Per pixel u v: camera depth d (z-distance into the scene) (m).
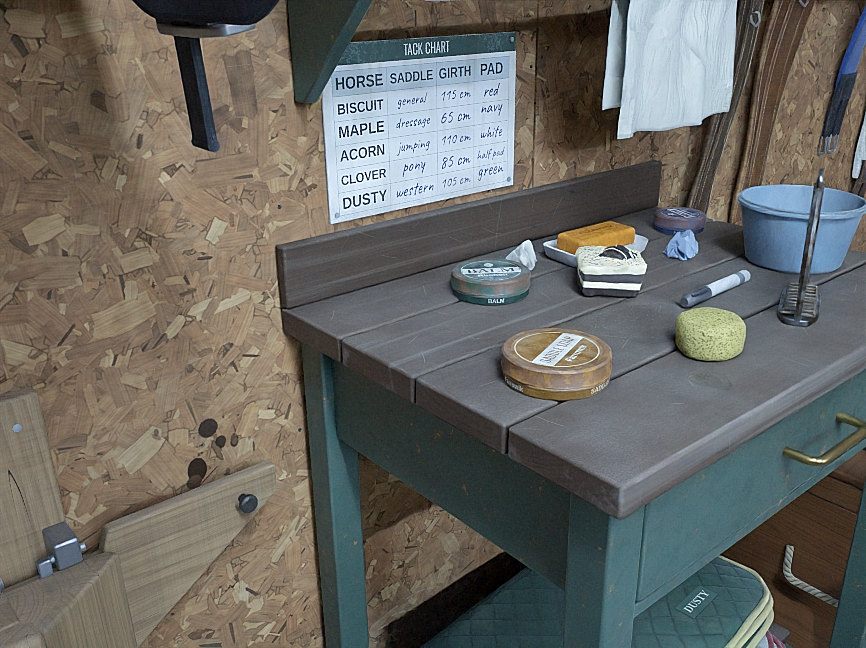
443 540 1.285
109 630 0.831
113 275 0.830
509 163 1.135
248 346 0.956
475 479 0.802
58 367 0.821
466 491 0.819
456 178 1.080
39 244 0.776
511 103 1.105
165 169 0.834
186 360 0.910
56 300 0.801
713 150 1.370
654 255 1.127
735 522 0.809
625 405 0.731
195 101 0.588
